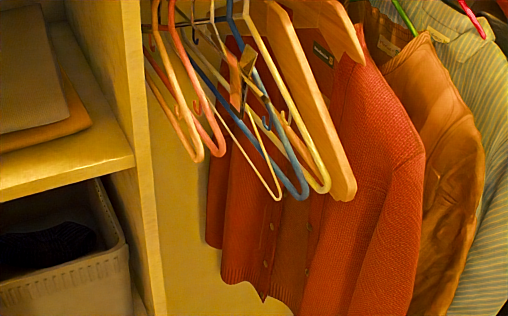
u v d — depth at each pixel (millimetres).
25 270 895
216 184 1139
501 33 970
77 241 901
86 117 637
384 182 666
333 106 731
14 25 734
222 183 1126
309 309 845
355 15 860
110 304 787
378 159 644
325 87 772
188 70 602
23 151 613
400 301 688
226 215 1093
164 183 1204
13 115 568
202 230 1346
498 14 1086
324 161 620
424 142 714
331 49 705
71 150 618
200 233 1349
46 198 984
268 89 893
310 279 818
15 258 888
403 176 611
